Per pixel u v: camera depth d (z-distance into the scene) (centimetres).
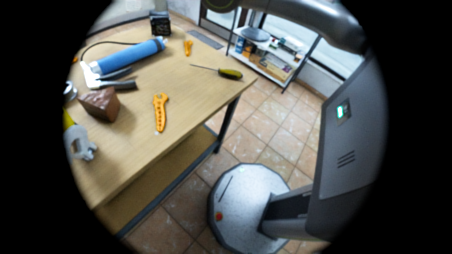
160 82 49.9
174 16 295.2
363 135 19.1
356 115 23.0
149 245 78.7
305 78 213.6
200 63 61.2
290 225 53.5
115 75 45.3
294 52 176.8
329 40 30.7
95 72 41.4
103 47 56.5
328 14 26.2
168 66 56.0
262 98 184.3
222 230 73.4
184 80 52.9
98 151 32.0
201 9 255.4
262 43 183.4
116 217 66.6
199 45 70.4
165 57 59.3
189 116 43.8
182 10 283.6
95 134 34.2
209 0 28.8
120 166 31.4
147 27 73.5
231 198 84.6
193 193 104.7
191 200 101.5
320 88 207.0
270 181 95.5
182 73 55.0
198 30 269.2
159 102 43.6
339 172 20.4
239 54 216.7
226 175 92.4
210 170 117.5
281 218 62.7
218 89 53.6
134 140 35.8
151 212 91.2
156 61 56.6
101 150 32.3
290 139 153.4
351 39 27.1
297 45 169.4
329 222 16.6
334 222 15.8
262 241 73.1
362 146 18.3
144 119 40.1
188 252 81.5
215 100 49.9
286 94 199.9
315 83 207.9
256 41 181.6
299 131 163.0
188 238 86.6
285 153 141.6
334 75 191.6
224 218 77.3
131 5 222.7
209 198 87.6
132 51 49.6
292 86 215.3
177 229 88.6
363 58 27.9
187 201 100.5
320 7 26.0
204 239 88.1
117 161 31.8
